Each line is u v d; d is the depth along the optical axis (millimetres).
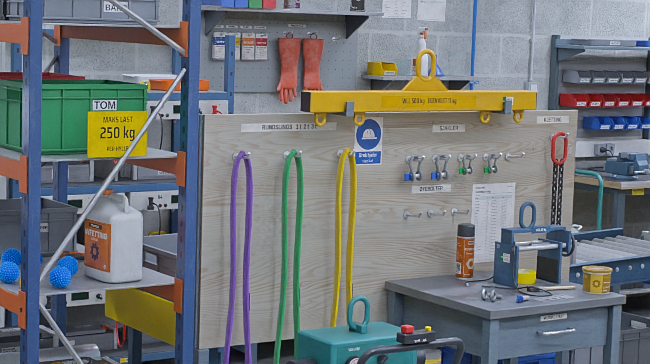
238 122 4800
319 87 8171
